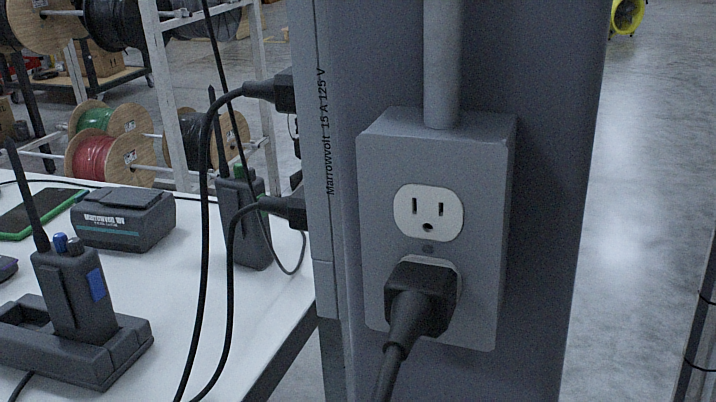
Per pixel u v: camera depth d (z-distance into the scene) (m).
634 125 3.662
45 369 0.575
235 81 5.053
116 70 4.775
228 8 2.353
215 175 2.364
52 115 4.436
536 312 0.342
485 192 0.269
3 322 0.628
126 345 0.583
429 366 0.389
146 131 2.970
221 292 0.705
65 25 2.427
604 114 3.866
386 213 0.292
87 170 2.444
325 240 0.423
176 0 2.308
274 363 0.604
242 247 0.735
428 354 0.385
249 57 5.838
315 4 0.350
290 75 0.398
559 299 0.335
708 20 6.350
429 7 0.260
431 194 0.278
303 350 1.960
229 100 0.433
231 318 0.525
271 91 0.411
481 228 0.277
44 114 4.468
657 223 2.586
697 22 6.286
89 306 0.553
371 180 0.287
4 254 0.810
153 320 0.662
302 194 0.446
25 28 2.258
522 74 0.287
